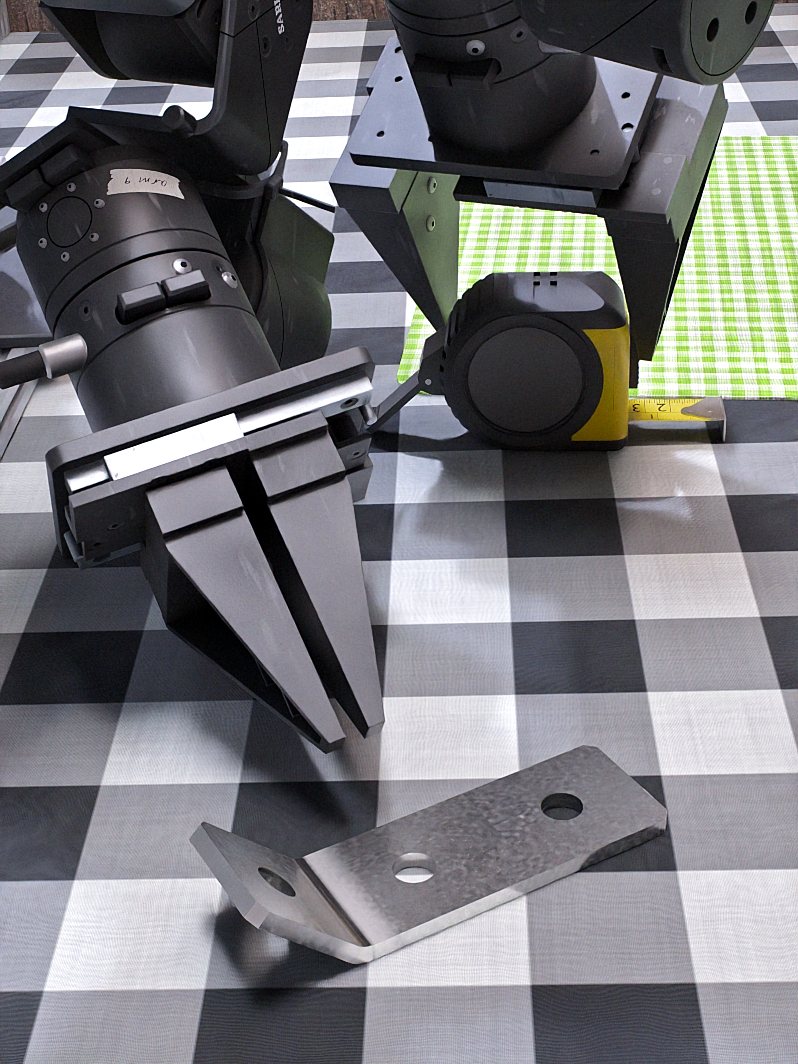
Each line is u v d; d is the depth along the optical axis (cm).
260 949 44.8
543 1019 42.2
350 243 88.5
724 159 96.9
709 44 49.2
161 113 109.9
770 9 51.5
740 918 45.0
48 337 73.5
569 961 43.9
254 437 49.9
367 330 78.9
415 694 54.2
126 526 51.1
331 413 52.0
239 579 48.8
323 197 94.8
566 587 59.2
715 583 59.0
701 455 67.1
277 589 48.8
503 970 43.7
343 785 50.4
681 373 73.2
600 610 57.9
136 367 51.4
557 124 58.2
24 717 54.0
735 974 43.3
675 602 58.1
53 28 129.6
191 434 49.7
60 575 61.4
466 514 63.9
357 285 83.6
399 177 62.9
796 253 84.3
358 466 55.1
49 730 53.4
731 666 54.8
